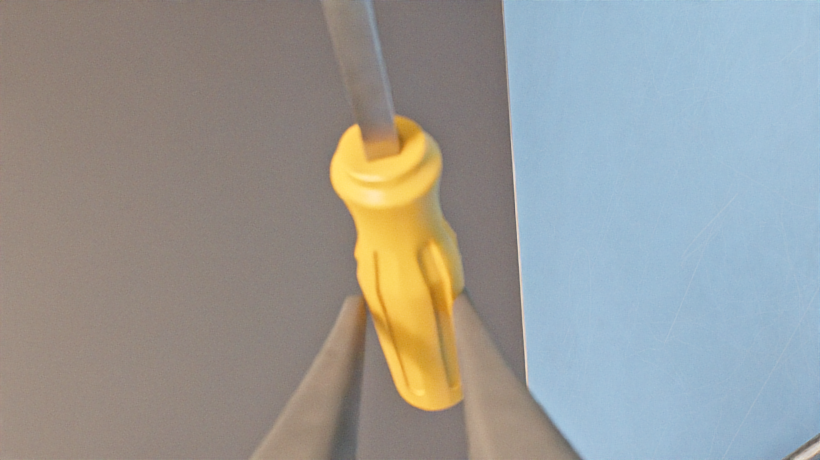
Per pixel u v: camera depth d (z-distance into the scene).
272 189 0.453
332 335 0.121
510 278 0.531
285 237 0.449
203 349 0.404
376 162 0.105
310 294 0.447
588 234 0.475
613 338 0.443
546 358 0.497
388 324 0.136
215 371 0.404
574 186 0.494
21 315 0.363
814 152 0.340
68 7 0.418
